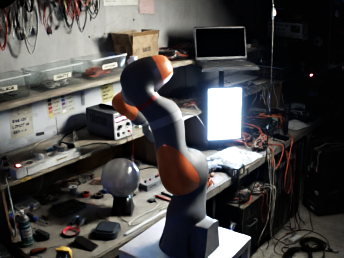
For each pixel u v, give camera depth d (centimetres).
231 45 279.4
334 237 325.0
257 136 318.7
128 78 162.1
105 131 235.9
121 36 246.9
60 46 232.8
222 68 257.6
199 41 276.2
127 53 250.2
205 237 171.1
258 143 309.6
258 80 355.2
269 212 310.5
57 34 229.4
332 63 434.3
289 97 438.1
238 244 183.4
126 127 236.7
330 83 446.4
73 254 181.0
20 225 181.5
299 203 383.5
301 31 386.8
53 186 241.9
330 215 359.0
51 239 192.2
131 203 217.7
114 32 257.7
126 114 202.9
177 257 174.4
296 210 365.8
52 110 236.8
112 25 259.4
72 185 239.1
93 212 217.5
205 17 331.2
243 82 347.9
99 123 237.6
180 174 161.5
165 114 164.5
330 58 433.0
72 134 244.3
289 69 394.5
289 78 385.8
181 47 302.8
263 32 408.7
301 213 365.7
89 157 265.9
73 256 179.5
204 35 276.1
